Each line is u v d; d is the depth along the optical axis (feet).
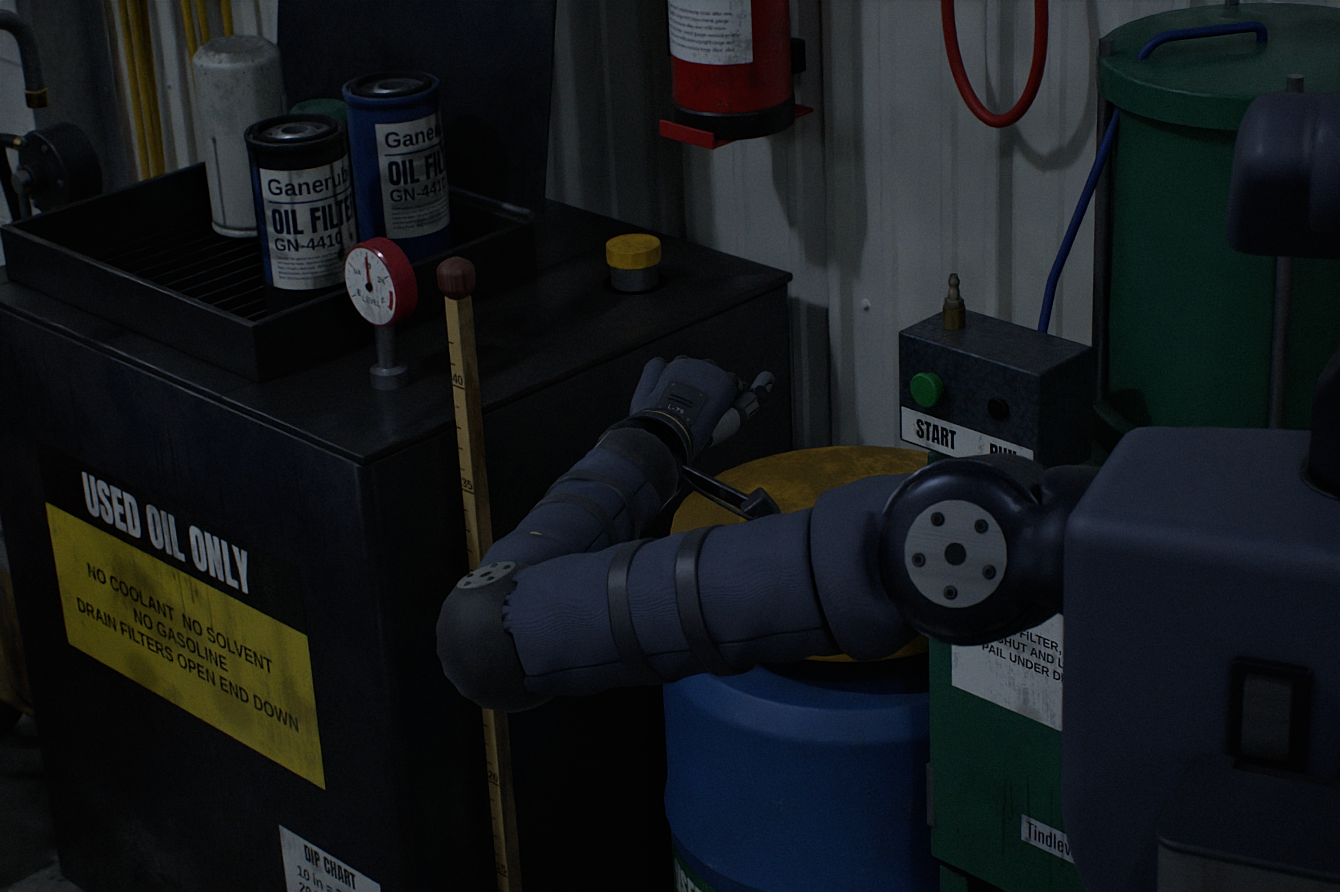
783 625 5.083
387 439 9.478
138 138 14.079
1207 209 7.720
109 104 14.480
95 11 14.264
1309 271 7.745
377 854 10.205
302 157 10.053
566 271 10.927
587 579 5.299
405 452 9.498
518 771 10.394
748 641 5.125
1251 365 7.871
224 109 11.233
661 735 10.971
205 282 11.024
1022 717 8.548
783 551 5.065
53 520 11.259
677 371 6.857
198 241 11.498
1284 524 4.414
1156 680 4.538
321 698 10.123
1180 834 4.267
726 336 10.589
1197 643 4.476
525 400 9.866
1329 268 7.760
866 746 9.310
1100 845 4.725
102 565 11.070
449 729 10.049
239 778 10.820
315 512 9.706
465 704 10.075
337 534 9.646
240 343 9.996
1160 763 4.603
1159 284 7.920
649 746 10.934
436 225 10.794
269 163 10.078
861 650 5.031
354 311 10.244
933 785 8.973
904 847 9.501
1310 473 4.583
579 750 10.623
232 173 11.353
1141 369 8.088
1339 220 4.307
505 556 5.655
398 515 9.557
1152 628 4.500
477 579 5.478
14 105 14.888
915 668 9.572
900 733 9.316
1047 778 8.558
